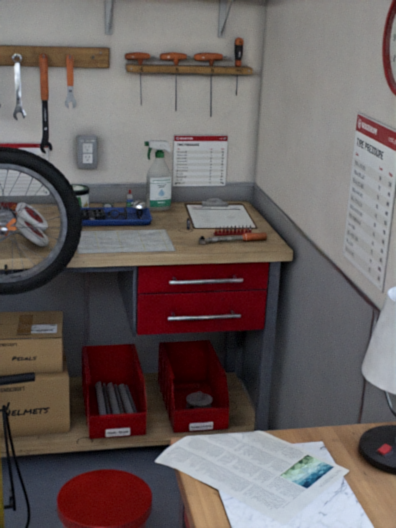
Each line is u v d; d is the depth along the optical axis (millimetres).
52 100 2929
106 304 3240
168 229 2813
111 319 3267
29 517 2584
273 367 2991
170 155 3086
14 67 2864
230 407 3110
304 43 2551
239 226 2869
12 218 2392
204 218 2942
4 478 2919
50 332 2834
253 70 3039
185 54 2927
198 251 2611
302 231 2614
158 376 3235
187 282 2593
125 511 2322
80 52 2873
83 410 3042
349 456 1543
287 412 2835
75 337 3262
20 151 2291
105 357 3171
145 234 2747
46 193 3034
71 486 2421
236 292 2689
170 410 2967
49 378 2811
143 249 2603
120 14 2875
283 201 2817
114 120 2998
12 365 2819
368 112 2076
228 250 2632
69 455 3072
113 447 2843
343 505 1396
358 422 2193
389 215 1959
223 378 2997
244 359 3417
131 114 3004
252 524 1338
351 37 2173
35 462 3020
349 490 1437
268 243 2717
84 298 3213
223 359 3433
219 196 3181
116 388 3131
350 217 2205
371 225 2067
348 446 1575
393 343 1425
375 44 2022
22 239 2647
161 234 2755
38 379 2802
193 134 3077
